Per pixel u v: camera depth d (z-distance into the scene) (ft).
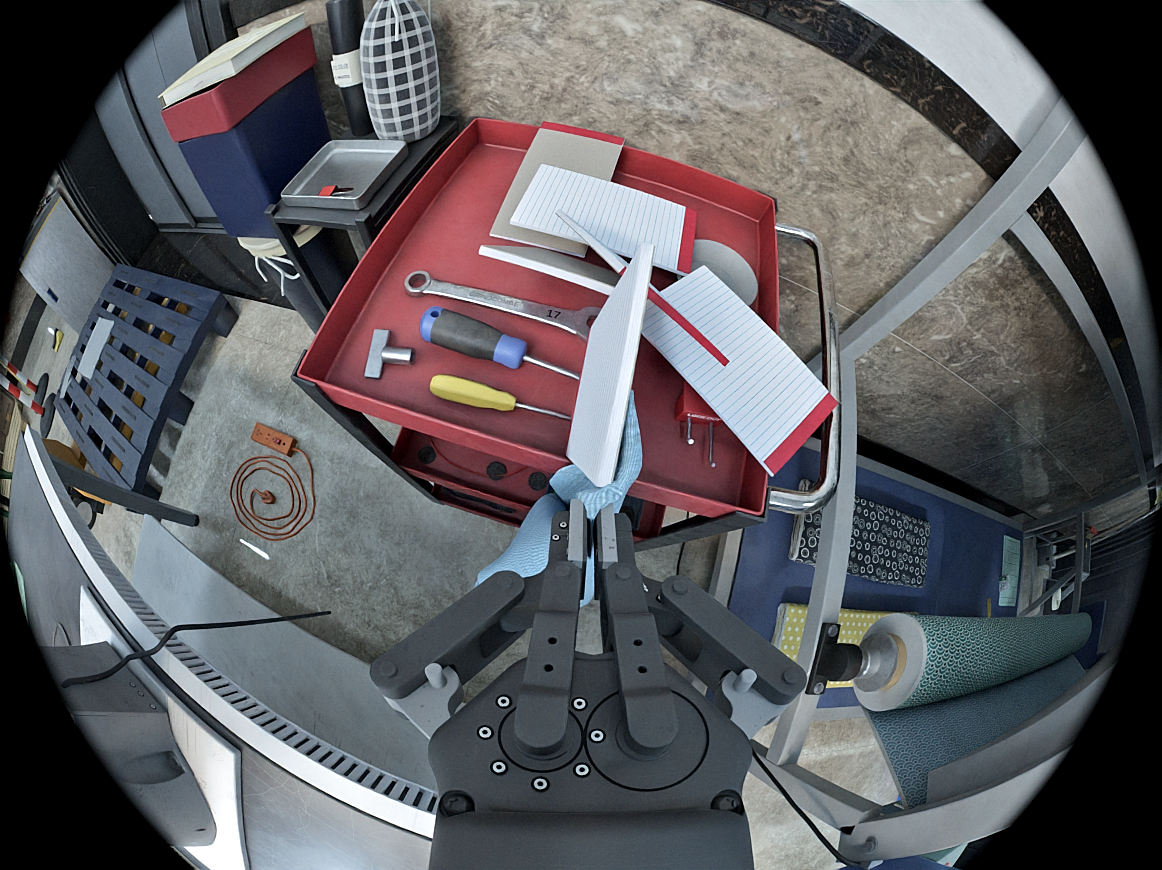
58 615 0.461
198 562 2.219
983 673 1.200
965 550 3.279
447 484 1.978
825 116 1.147
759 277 1.520
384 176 1.319
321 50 1.151
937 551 3.228
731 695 0.330
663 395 1.297
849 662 1.339
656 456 1.230
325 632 2.900
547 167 1.410
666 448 1.241
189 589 2.123
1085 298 0.880
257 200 1.329
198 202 3.621
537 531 0.997
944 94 0.712
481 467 2.127
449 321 1.177
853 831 0.708
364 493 3.356
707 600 0.410
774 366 1.190
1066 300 0.896
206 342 3.563
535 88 1.421
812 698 1.504
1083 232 0.654
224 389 3.434
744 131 1.378
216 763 0.552
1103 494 1.901
